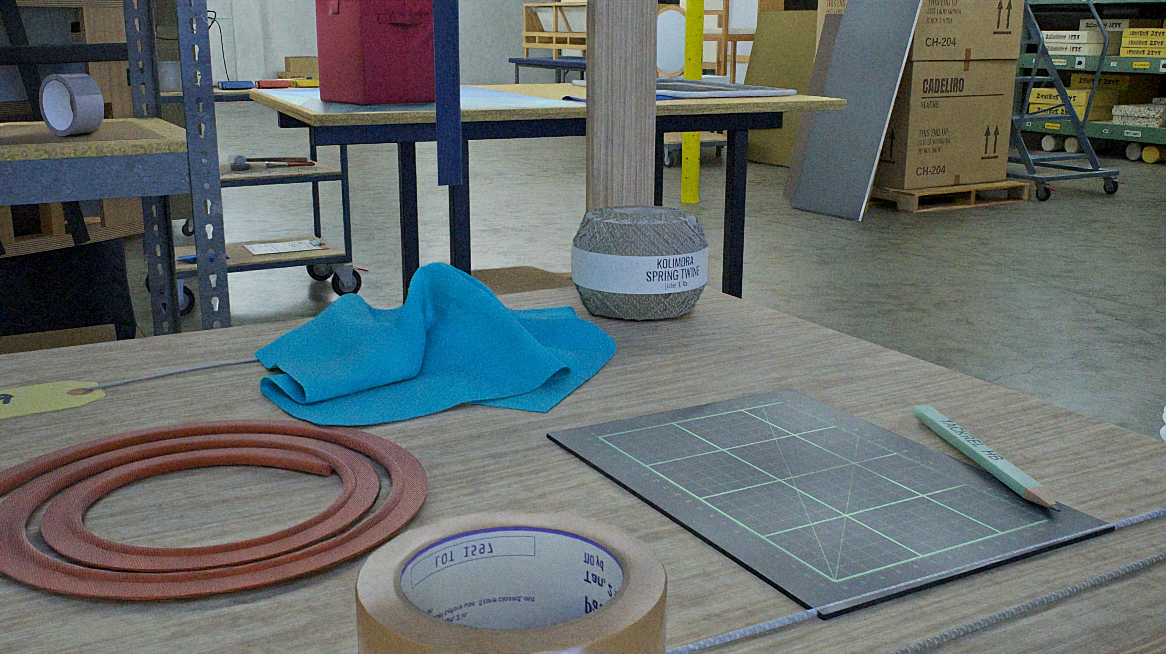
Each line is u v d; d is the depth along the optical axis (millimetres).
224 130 12418
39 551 507
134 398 733
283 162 5022
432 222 6754
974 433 674
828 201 7043
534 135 3372
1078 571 504
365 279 5257
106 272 3702
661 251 896
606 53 1013
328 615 466
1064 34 10209
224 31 17056
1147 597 482
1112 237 6327
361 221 6783
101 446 633
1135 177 8791
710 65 11085
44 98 1806
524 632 358
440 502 575
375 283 5177
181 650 440
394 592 383
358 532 528
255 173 4656
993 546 522
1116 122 9875
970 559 509
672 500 572
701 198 7697
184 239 6211
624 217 912
